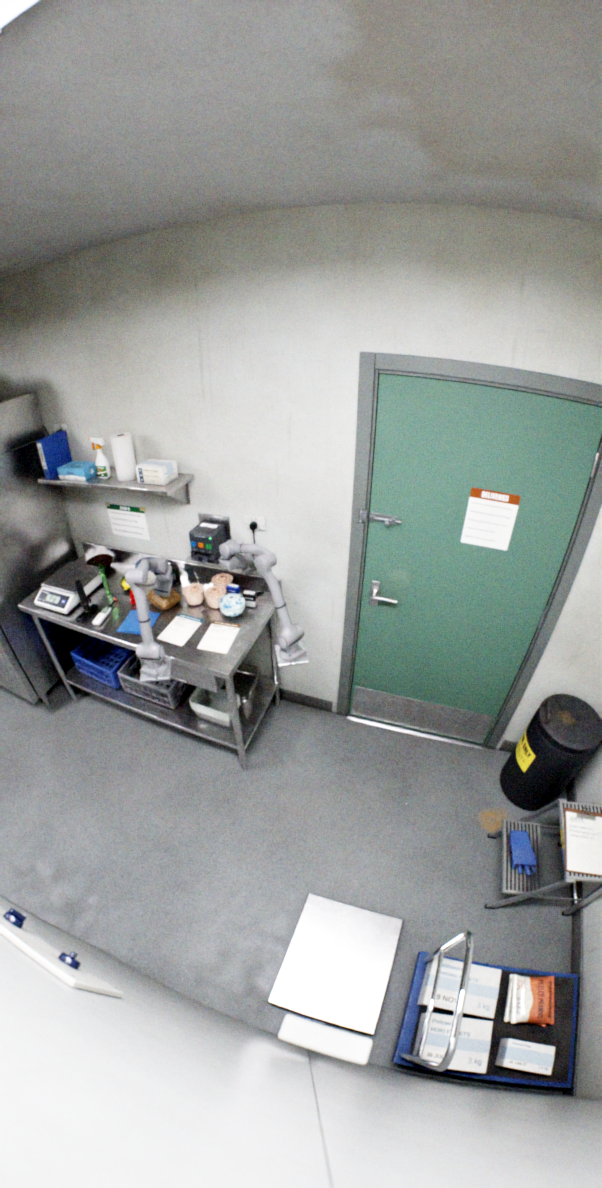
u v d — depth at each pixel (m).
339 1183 0.125
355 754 2.423
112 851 1.868
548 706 1.826
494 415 1.447
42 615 2.117
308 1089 0.384
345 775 2.303
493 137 0.574
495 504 1.634
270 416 1.762
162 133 0.599
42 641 2.497
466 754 2.380
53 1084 0.131
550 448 1.431
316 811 2.116
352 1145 0.196
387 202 1.137
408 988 1.342
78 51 0.295
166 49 0.331
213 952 1.490
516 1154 0.208
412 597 2.023
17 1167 0.058
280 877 1.809
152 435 2.012
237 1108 0.221
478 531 1.724
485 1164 0.180
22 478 2.128
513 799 2.044
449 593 1.939
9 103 0.365
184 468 2.059
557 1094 0.820
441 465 1.630
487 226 1.083
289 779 2.286
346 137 0.664
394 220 1.172
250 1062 0.456
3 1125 0.076
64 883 1.686
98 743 2.441
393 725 2.589
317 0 0.253
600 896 1.361
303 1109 0.276
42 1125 0.089
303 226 1.274
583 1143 0.241
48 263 1.622
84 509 2.475
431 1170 0.161
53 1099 0.115
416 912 1.635
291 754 2.429
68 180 0.746
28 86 0.339
